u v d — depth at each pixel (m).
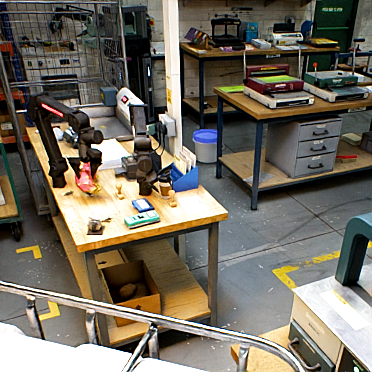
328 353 1.204
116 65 4.173
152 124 4.770
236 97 3.693
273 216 3.822
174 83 2.394
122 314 1.026
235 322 2.724
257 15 5.743
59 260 3.129
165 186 2.127
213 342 2.577
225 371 2.408
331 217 3.869
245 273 3.136
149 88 4.574
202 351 2.515
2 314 2.659
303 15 6.056
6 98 3.379
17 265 3.054
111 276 2.518
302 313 1.274
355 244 1.225
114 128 2.829
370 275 1.355
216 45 5.207
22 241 3.291
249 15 5.687
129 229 1.933
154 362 0.971
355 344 1.112
